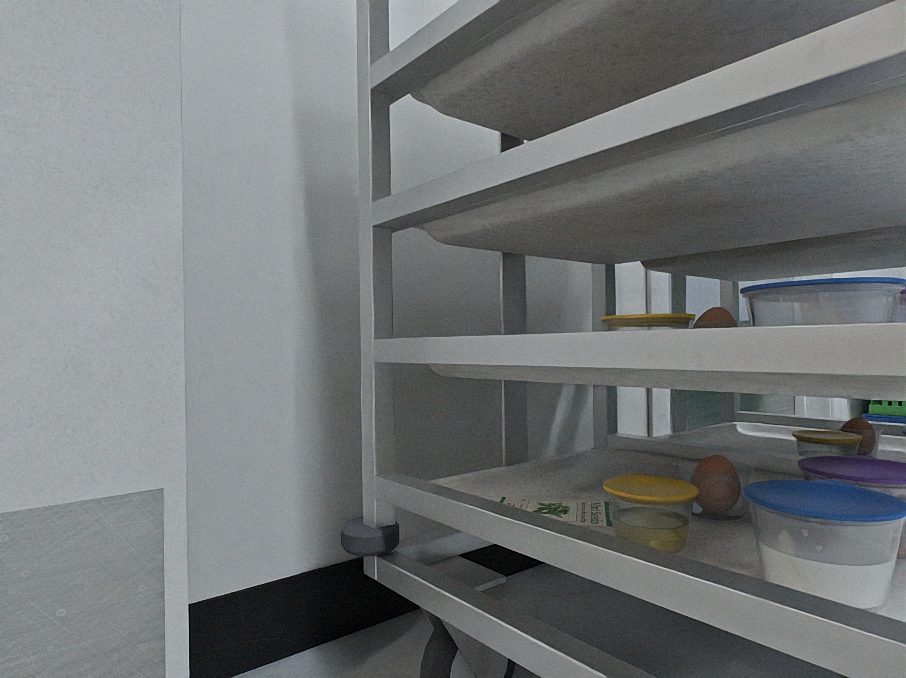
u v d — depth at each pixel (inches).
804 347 10.62
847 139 11.83
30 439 17.73
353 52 31.66
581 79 20.56
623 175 15.54
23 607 17.55
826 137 11.97
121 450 19.27
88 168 18.74
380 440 22.69
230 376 27.35
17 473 17.52
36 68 17.90
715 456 20.61
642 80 20.70
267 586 28.16
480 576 22.84
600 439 32.26
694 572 12.59
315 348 30.10
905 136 11.67
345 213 31.27
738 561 16.60
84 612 18.54
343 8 31.29
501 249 24.84
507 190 17.57
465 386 36.52
